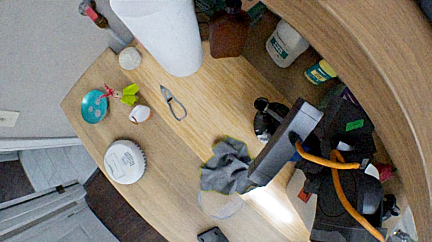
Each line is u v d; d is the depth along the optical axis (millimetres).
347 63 67
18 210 577
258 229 423
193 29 281
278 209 427
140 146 444
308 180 192
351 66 66
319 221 127
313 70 411
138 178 411
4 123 261
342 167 123
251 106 452
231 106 452
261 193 432
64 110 453
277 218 424
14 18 154
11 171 1382
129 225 1363
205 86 456
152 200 431
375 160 437
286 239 418
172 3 181
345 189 122
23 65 248
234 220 426
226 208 429
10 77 226
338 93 379
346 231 93
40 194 867
